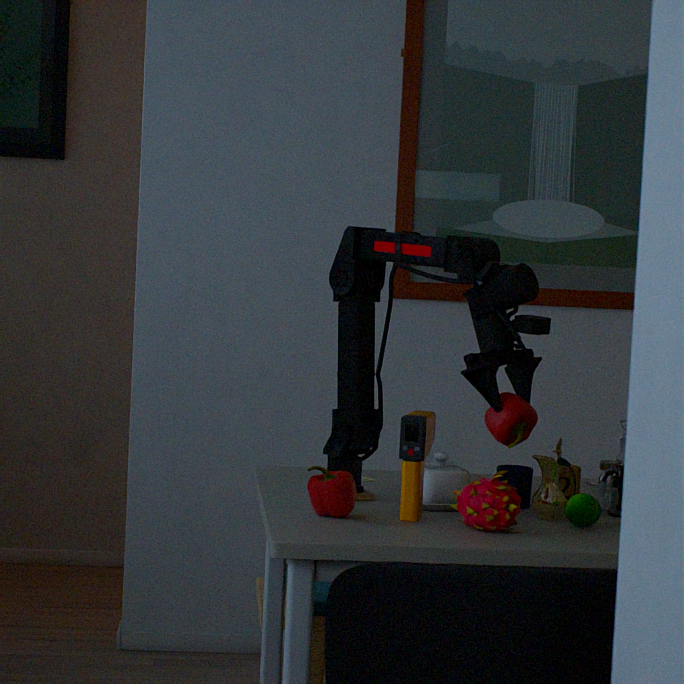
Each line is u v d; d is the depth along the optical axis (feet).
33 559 18.604
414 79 14.730
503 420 8.105
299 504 8.653
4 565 18.469
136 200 18.456
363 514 8.429
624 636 5.188
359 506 8.689
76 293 18.472
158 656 14.752
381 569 5.867
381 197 14.849
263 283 14.813
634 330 5.232
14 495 18.574
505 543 7.780
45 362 18.497
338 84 14.743
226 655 14.913
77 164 18.371
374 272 8.860
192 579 14.949
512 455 15.122
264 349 14.856
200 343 14.802
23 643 14.975
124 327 18.545
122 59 18.332
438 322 14.975
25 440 18.540
